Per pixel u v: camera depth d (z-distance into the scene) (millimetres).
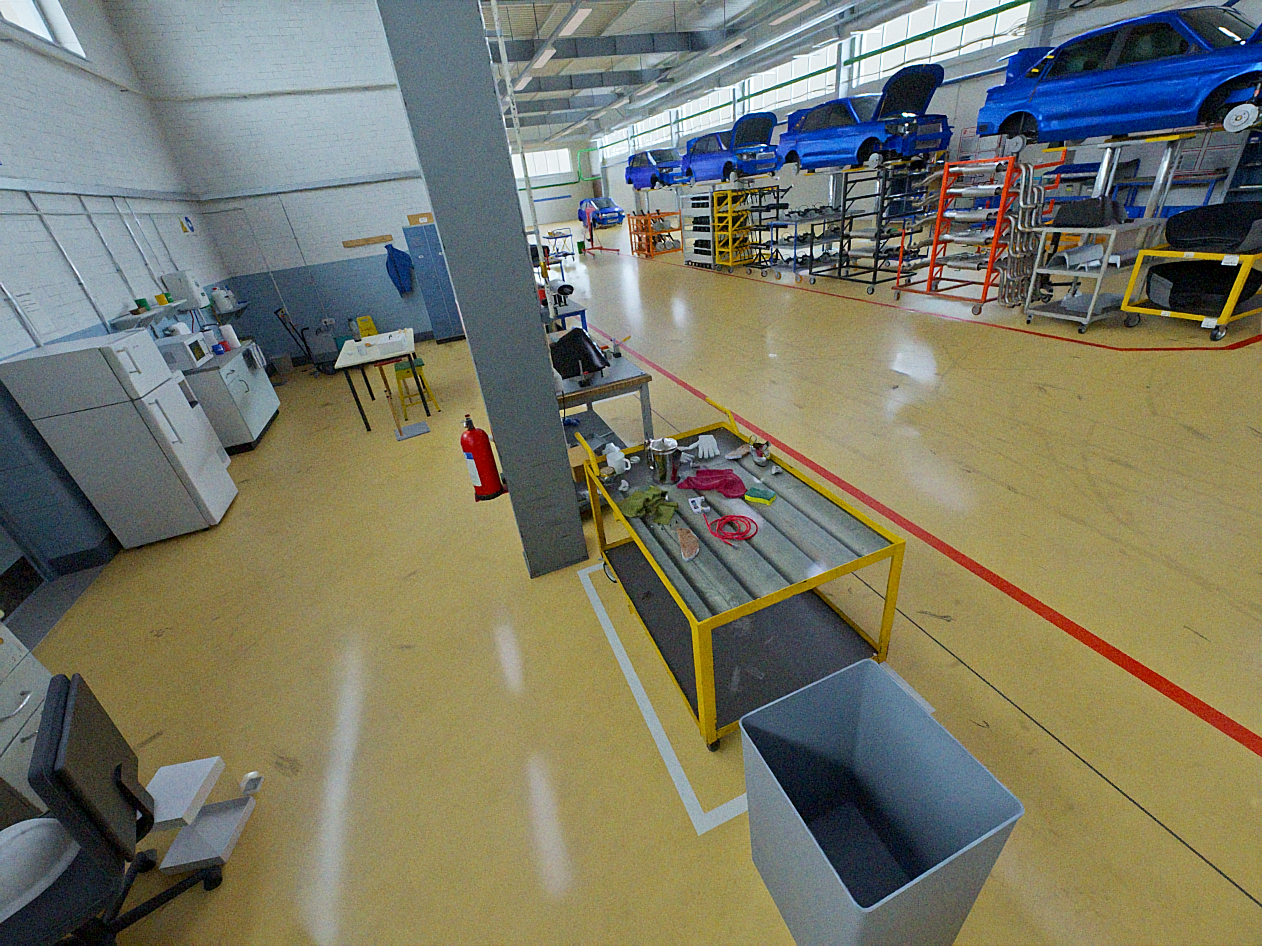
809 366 5488
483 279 2248
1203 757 1748
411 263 8210
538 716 2183
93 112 5157
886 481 3416
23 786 1969
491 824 1828
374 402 6177
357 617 2864
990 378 4662
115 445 3482
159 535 3798
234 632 2878
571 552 3015
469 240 2168
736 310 8055
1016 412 4040
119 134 5529
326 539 3613
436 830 1832
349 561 3346
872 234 7567
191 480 3732
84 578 3539
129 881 1725
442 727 2192
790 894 1363
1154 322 5407
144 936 1659
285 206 7395
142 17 6202
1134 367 4503
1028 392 4322
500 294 2299
